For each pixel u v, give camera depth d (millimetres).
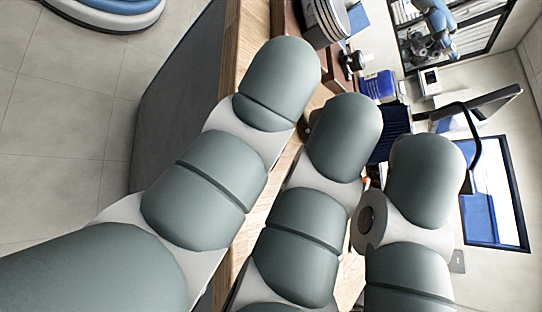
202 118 281
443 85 3038
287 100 51
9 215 498
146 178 498
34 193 548
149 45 916
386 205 53
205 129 53
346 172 58
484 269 2345
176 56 456
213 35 306
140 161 591
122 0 677
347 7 1954
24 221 521
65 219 597
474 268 2421
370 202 63
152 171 458
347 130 56
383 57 2841
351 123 55
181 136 336
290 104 51
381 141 351
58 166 605
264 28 246
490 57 2618
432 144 50
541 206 2070
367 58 2543
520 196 2219
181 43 444
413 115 770
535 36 1993
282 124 53
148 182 476
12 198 509
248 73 53
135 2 721
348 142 56
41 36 603
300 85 50
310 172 60
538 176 2128
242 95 53
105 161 720
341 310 311
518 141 2306
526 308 2002
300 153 64
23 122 549
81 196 643
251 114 51
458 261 2502
